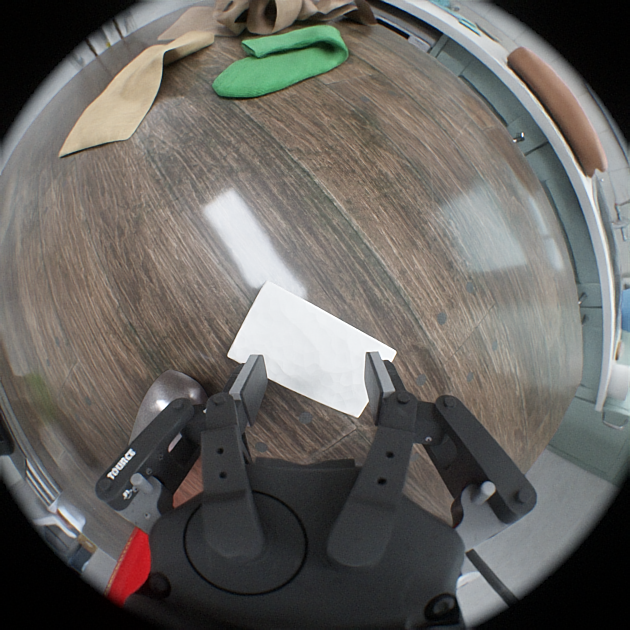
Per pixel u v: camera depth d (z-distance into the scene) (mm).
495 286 160
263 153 131
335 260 141
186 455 71
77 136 86
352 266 142
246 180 131
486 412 166
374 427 149
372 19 119
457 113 152
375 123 140
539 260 173
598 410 223
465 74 197
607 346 193
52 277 107
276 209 135
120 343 123
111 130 99
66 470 105
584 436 300
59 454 105
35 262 99
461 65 182
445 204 150
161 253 126
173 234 126
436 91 148
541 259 174
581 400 326
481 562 101
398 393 81
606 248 156
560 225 261
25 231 90
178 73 111
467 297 156
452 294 153
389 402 77
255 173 131
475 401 163
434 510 168
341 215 140
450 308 153
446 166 150
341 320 143
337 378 140
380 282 145
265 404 139
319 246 139
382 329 146
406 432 57
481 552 370
